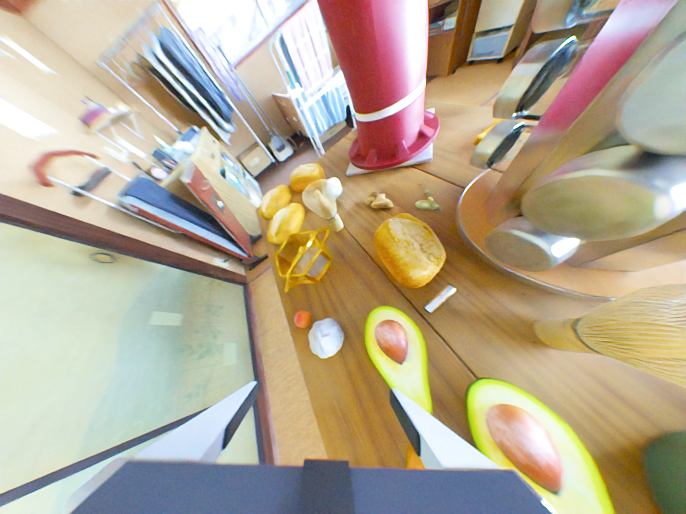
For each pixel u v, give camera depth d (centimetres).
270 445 77.0
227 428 6.9
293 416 78.7
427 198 26.3
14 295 46.0
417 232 19.7
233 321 105.0
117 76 132.4
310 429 73.5
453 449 6.5
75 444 40.6
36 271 51.9
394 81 23.0
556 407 12.7
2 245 49.4
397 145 30.3
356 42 19.8
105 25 127.9
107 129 114.2
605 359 12.7
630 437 10.9
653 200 6.4
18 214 54.6
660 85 5.0
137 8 129.2
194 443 6.0
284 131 238.4
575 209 8.5
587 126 9.2
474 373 15.4
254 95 197.1
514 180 14.5
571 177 7.9
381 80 22.9
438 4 130.4
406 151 30.1
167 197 94.8
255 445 75.6
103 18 125.7
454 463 6.0
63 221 63.4
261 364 98.5
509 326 15.8
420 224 20.6
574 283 13.9
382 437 15.9
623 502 10.1
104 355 53.1
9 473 33.1
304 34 106.7
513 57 130.5
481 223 19.2
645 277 12.4
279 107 207.1
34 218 57.2
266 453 76.2
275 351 98.6
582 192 7.9
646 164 6.4
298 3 167.9
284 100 167.9
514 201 14.9
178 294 86.0
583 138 9.5
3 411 36.1
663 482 9.5
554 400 12.8
